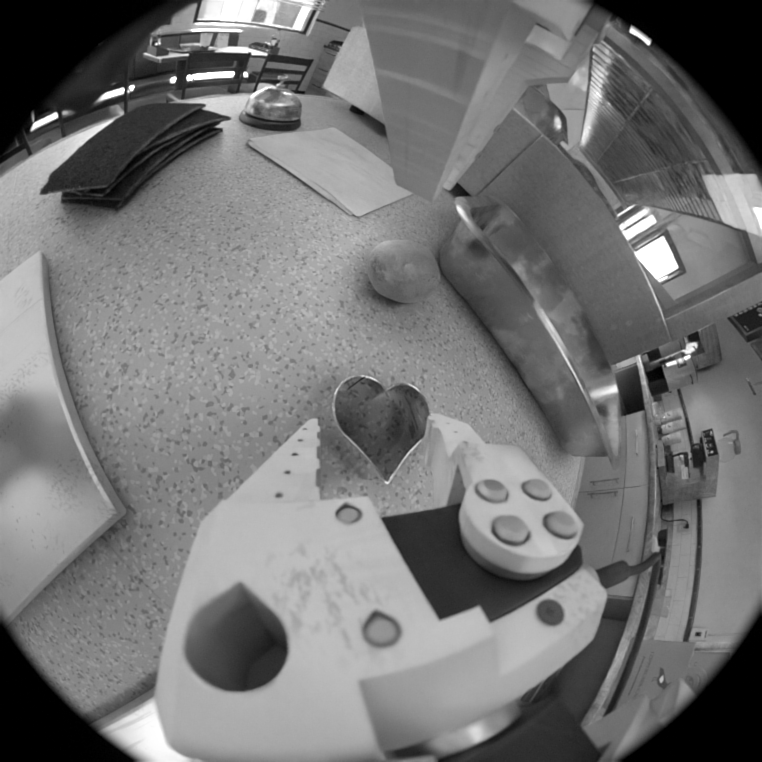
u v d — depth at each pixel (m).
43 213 0.055
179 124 0.103
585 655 0.645
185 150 0.132
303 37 0.997
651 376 1.515
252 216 0.149
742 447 0.553
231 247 0.135
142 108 0.079
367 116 0.325
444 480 0.070
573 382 0.188
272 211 0.158
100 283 0.087
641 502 0.822
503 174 0.245
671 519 0.842
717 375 0.997
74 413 0.066
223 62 0.837
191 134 0.123
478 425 0.189
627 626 0.426
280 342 0.136
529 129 0.179
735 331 0.880
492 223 0.256
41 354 0.054
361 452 0.113
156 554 0.075
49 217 0.060
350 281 0.171
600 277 0.249
